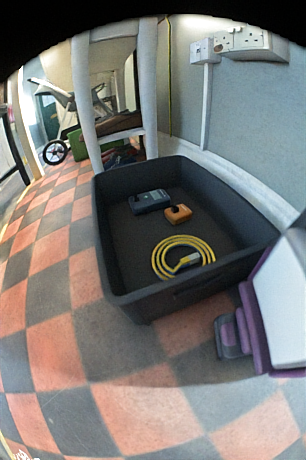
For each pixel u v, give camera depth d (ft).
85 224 1.372
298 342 0.342
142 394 0.681
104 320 0.899
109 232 1.239
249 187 1.002
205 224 1.306
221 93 0.677
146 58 0.469
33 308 0.906
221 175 1.208
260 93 0.448
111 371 0.740
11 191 2.657
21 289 0.986
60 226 1.387
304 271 0.340
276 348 0.449
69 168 2.487
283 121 0.486
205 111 0.904
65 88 2.265
